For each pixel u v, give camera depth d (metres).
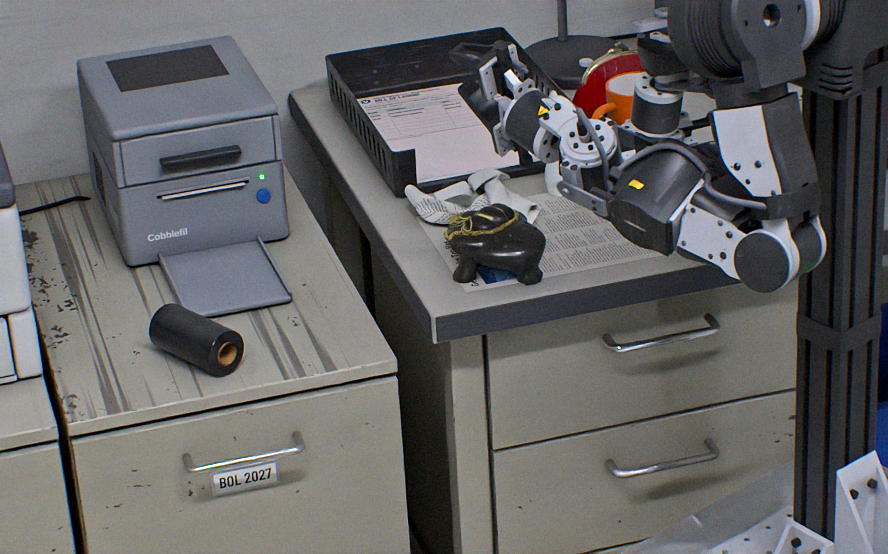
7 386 2.544
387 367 2.551
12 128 2.998
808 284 2.306
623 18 3.192
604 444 2.675
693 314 2.632
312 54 3.078
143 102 2.771
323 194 3.174
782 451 2.757
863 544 2.363
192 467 2.492
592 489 2.699
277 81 3.080
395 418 2.578
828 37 2.106
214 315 2.654
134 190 2.735
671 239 2.138
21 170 3.028
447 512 2.925
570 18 3.168
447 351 2.577
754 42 2.021
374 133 2.799
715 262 2.107
